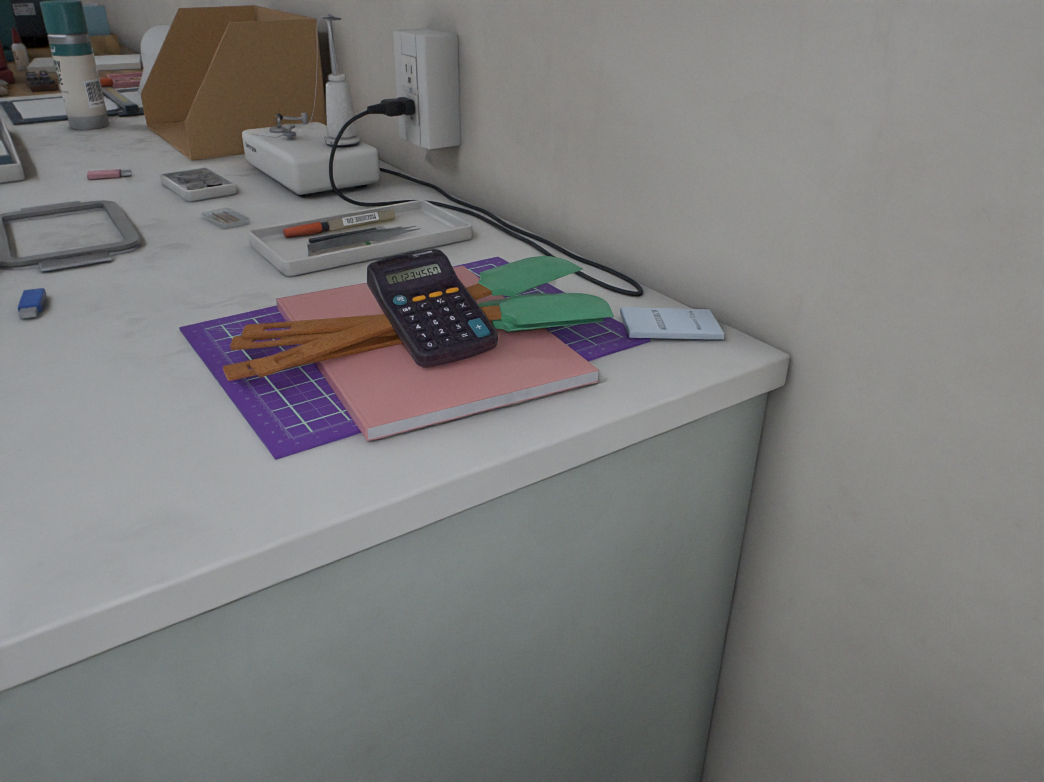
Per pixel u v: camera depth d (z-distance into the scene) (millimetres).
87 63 1264
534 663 632
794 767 761
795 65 565
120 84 1737
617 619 671
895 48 504
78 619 387
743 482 694
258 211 935
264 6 1373
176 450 508
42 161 1125
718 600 752
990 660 561
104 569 414
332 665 513
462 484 491
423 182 1029
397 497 469
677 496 648
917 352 546
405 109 935
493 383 560
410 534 505
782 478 677
